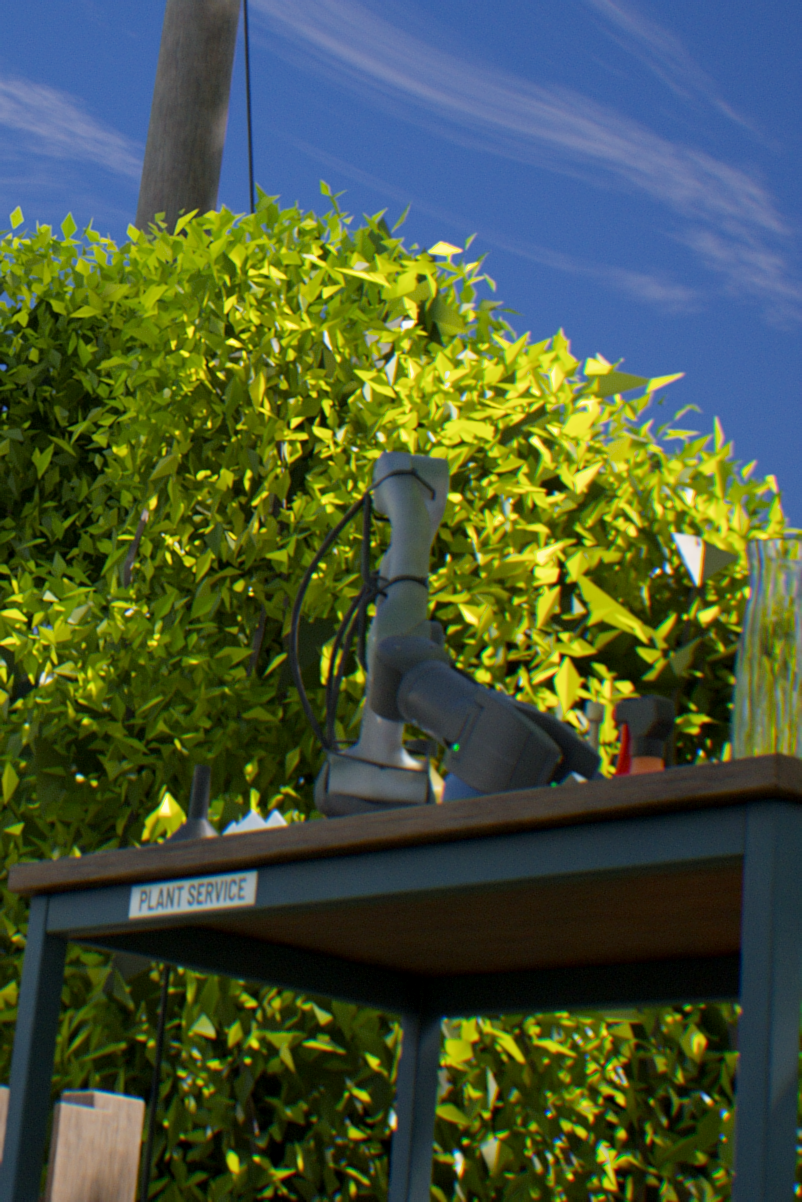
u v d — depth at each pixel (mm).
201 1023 4797
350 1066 4744
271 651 6414
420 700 2857
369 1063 4834
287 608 6060
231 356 6299
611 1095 6094
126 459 6361
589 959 3239
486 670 5380
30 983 3239
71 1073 5085
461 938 3213
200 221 7535
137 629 5849
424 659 2895
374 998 3459
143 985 5069
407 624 2983
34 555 7174
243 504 6201
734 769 2392
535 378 5828
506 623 5624
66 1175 4243
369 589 3187
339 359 6076
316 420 6141
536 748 2713
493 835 2657
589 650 5436
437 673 2869
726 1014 5509
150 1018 5083
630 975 3210
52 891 3254
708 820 2432
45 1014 3224
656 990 3170
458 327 6677
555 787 2570
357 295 7515
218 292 6432
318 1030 4874
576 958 3244
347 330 7172
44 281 7407
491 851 2652
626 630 5602
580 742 2765
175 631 5720
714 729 5738
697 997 3117
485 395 6073
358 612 3193
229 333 6374
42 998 3227
